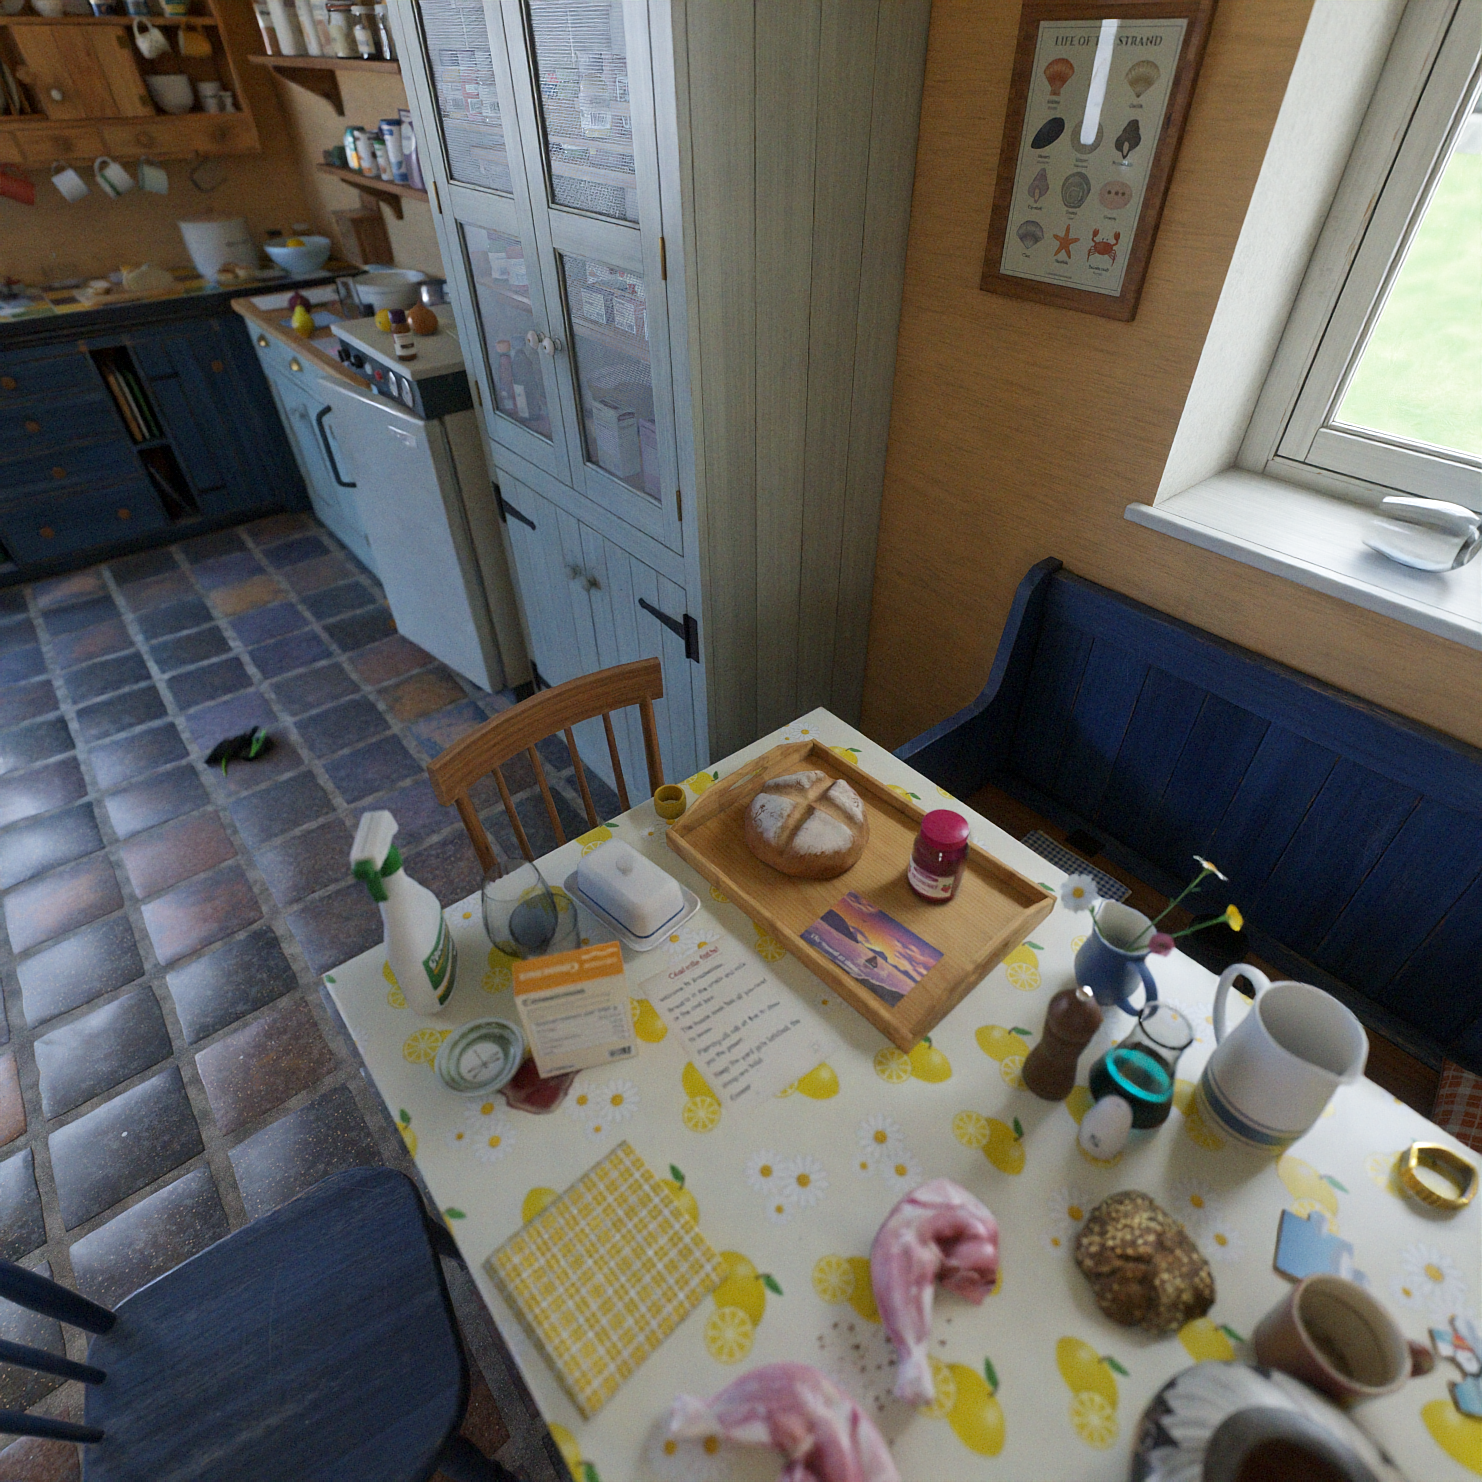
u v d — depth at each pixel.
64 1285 1.465
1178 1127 0.891
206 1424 0.956
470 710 2.689
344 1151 1.631
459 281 1.804
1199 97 1.059
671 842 1.186
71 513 3.283
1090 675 1.517
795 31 1.151
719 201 1.203
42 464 3.155
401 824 2.304
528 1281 0.776
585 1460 0.688
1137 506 1.321
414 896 0.929
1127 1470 0.681
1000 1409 0.711
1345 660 1.198
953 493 1.616
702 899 1.130
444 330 2.189
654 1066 0.948
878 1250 0.771
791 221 1.294
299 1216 1.122
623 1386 0.725
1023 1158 0.868
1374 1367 0.693
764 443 1.481
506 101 1.392
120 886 2.148
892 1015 0.986
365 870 0.824
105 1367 0.998
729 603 1.626
